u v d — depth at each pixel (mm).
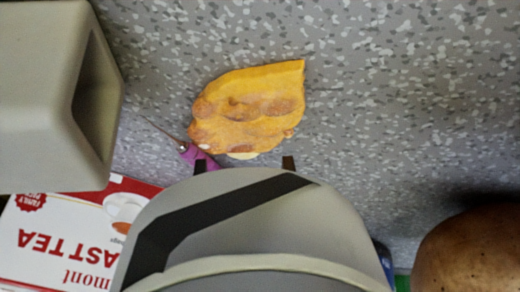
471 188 238
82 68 175
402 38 153
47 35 142
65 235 251
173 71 186
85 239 255
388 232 308
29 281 233
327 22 151
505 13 138
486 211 227
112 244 260
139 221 121
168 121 221
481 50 152
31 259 238
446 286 215
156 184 291
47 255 242
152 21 162
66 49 139
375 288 81
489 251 207
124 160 267
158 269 80
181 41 169
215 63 178
